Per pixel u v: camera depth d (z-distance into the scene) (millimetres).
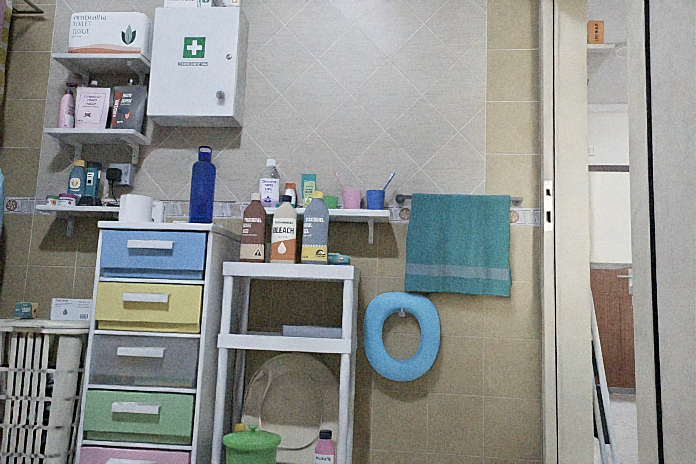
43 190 2328
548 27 2141
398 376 2020
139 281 1873
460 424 2047
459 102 2208
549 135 2086
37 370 1884
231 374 2116
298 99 2273
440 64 2236
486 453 2026
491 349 2072
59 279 2268
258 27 2332
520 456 2014
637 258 1072
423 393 2074
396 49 2262
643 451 1030
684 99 915
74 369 1904
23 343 1896
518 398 2042
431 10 2269
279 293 2175
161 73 2202
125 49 2251
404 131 2213
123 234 1886
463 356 2078
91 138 2249
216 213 2242
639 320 1057
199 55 2196
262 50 2317
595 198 2114
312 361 2099
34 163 2346
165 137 2306
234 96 2167
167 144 2301
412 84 2238
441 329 2098
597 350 2035
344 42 2287
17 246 2304
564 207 2046
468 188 2159
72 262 2272
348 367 1862
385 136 2218
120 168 2261
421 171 2185
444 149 2188
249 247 1961
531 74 2195
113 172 2226
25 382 1885
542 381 2012
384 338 2114
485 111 2195
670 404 944
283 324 2157
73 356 1899
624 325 5311
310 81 2279
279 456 2013
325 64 2282
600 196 2113
